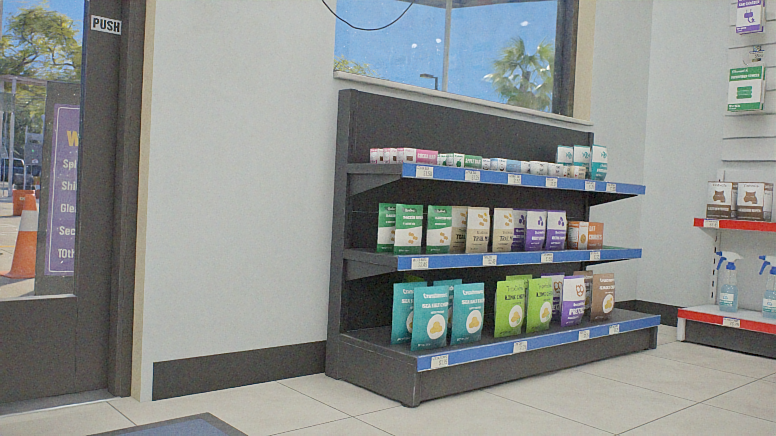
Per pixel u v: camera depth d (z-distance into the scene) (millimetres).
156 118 1662
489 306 2427
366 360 1866
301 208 1962
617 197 2699
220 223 1793
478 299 1912
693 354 2552
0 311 1561
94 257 1697
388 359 1797
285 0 1887
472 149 2320
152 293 1679
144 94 1688
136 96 1685
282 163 1911
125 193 1681
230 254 1818
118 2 1701
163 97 1671
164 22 1662
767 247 2789
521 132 2495
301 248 1969
